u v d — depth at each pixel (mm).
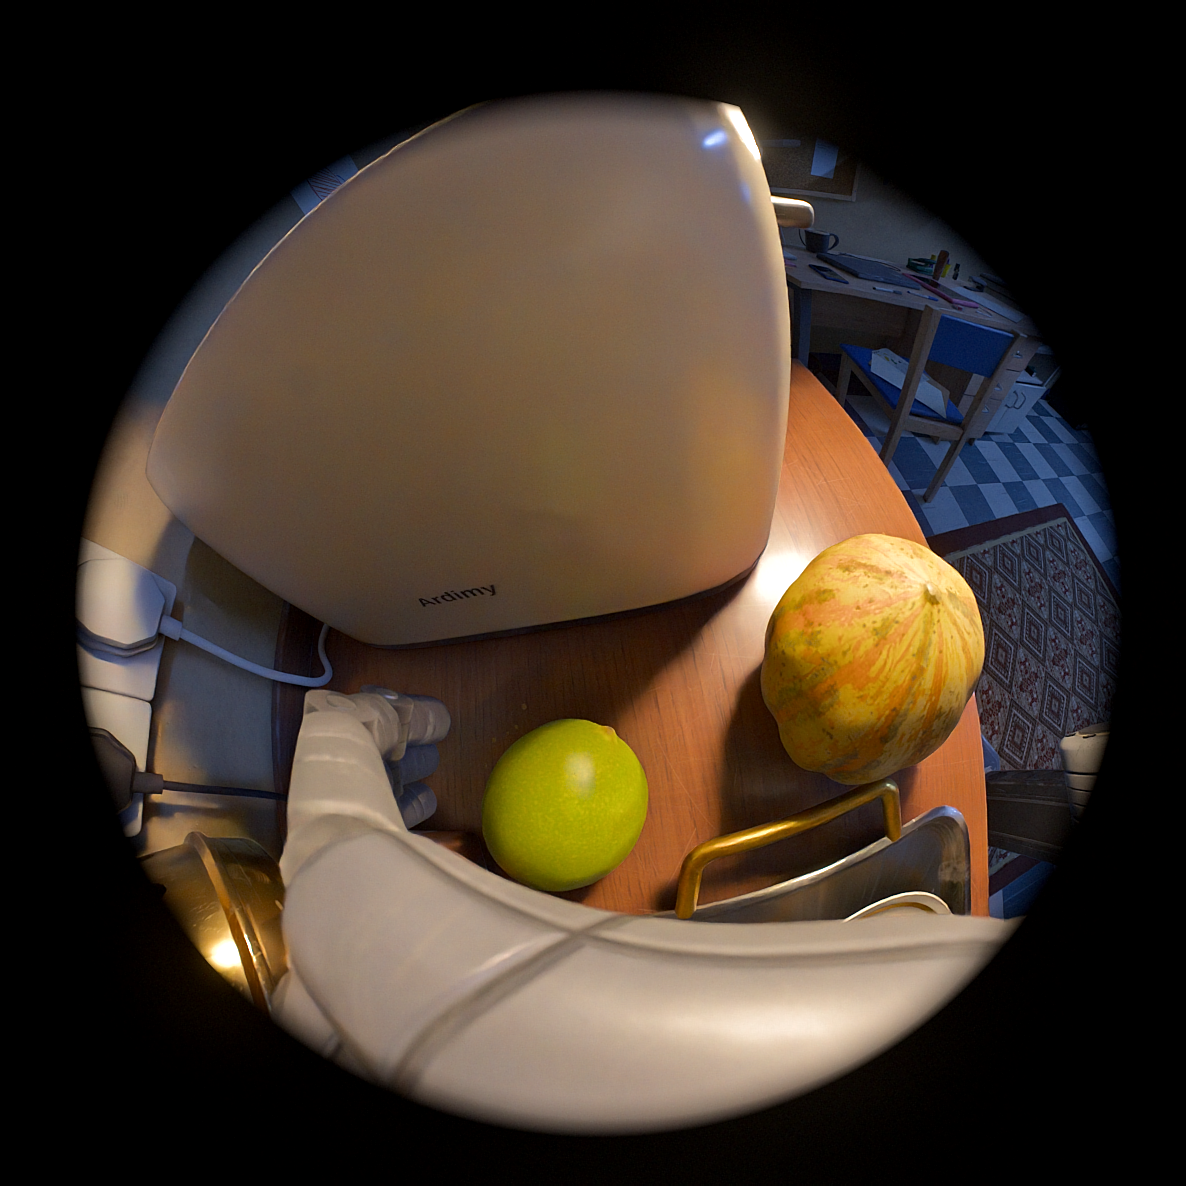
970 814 91
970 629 65
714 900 123
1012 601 717
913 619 72
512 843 98
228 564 166
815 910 103
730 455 90
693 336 56
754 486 107
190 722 108
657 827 144
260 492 68
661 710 163
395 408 61
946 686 67
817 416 201
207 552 142
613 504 100
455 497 90
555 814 98
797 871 118
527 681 182
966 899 63
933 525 940
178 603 113
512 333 51
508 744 173
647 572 137
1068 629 548
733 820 137
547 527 107
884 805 100
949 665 66
